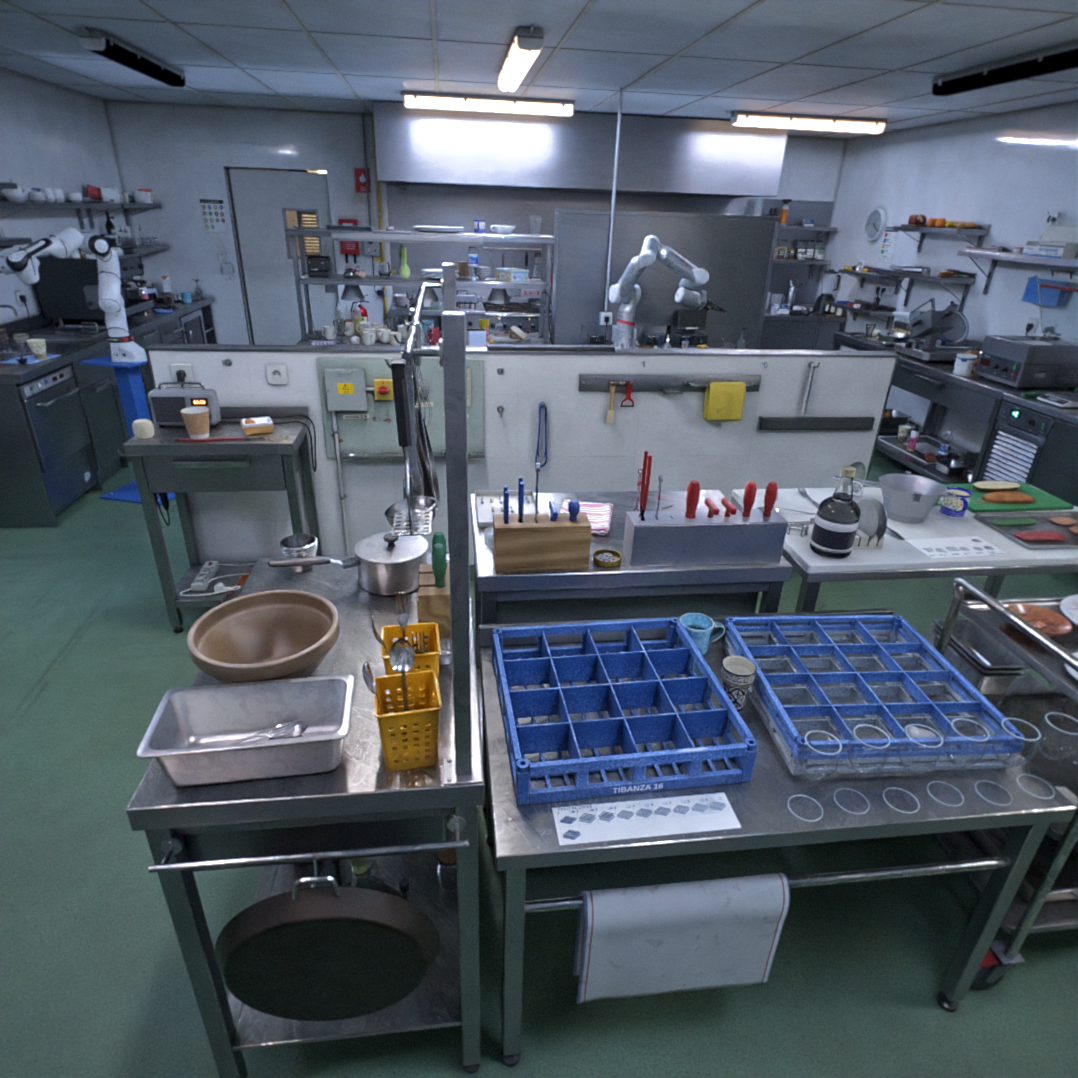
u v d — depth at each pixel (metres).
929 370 4.867
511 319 6.658
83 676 2.854
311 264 4.722
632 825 1.348
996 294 5.152
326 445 3.251
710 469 3.571
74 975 1.764
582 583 1.912
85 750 2.476
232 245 6.716
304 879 1.161
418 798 1.186
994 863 1.528
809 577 2.000
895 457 5.288
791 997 1.773
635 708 1.647
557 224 4.935
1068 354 4.215
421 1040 1.653
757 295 5.336
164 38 3.632
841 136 6.833
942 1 2.549
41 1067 1.576
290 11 3.006
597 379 3.275
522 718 1.621
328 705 1.294
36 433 3.909
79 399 4.374
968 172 5.394
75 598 3.399
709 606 2.085
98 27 3.443
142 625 3.206
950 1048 1.676
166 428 2.950
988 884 1.596
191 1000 1.718
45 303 4.994
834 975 1.828
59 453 4.134
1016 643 1.697
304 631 1.501
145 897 1.966
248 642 1.476
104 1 2.972
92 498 4.517
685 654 1.751
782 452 3.581
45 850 2.095
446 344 0.881
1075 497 3.756
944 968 1.855
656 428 3.435
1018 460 4.140
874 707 1.572
